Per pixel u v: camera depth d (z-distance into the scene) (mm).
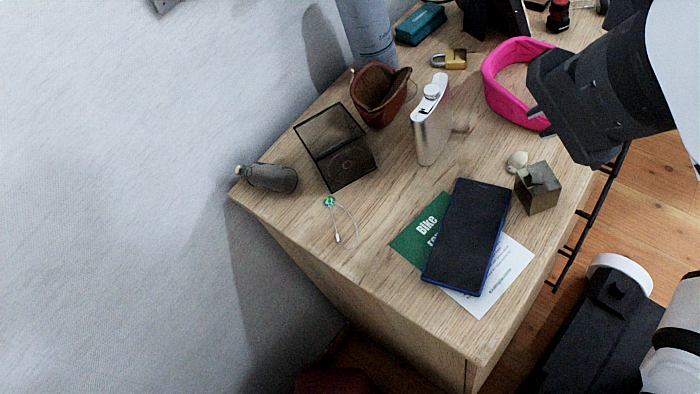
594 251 1246
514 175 523
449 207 511
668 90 189
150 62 465
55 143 414
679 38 172
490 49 665
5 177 383
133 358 647
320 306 1104
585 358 925
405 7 810
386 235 526
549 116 363
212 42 520
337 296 873
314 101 732
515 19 590
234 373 919
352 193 575
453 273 464
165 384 741
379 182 574
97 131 450
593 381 895
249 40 565
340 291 767
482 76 635
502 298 443
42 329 488
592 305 989
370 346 1286
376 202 557
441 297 463
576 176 497
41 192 423
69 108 411
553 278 1241
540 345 1143
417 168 570
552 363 943
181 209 605
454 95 627
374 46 610
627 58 228
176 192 585
